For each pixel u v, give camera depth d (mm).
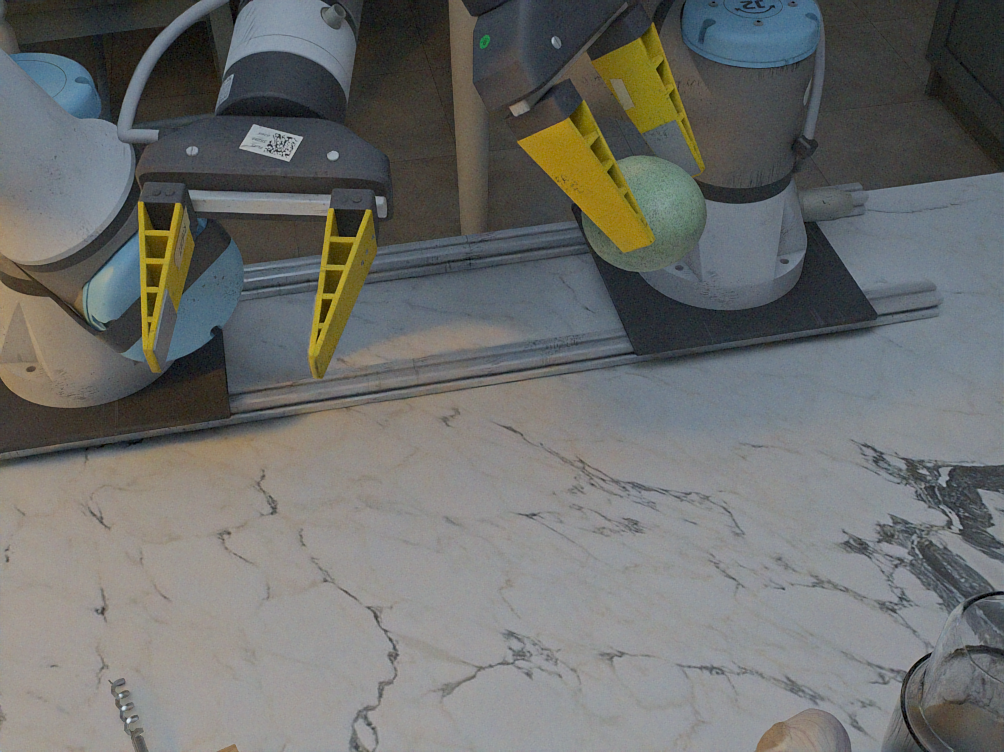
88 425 846
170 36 651
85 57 2753
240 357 933
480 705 721
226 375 883
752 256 907
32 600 775
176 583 784
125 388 862
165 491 839
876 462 856
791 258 938
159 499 834
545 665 740
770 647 749
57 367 838
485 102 585
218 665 741
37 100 625
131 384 863
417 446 868
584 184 605
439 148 2493
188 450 865
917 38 2802
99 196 655
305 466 854
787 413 890
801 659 742
